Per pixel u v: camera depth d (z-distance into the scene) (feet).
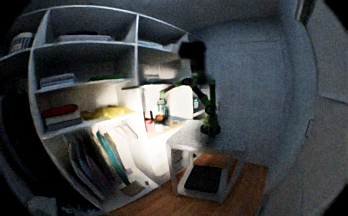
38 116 1.036
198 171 3.754
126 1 1.977
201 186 2.927
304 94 1.664
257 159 4.199
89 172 1.875
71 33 1.275
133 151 4.066
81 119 2.037
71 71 2.420
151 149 3.119
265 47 3.033
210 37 4.517
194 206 2.547
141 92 4.666
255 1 1.584
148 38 3.961
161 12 3.108
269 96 3.534
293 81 2.564
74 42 1.248
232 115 4.874
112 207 2.025
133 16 2.114
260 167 3.910
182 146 2.324
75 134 2.736
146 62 4.410
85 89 2.934
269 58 3.099
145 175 4.119
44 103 1.446
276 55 2.833
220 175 3.342
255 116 4.114
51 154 1.114
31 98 0.803
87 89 2.989
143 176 4.042
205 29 4.512
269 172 3.170
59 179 1.817
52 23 0.789
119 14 1.838
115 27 2.502
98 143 2.297
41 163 1.080
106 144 2.388
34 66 0.786
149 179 3.870
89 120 2.156
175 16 3.509
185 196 3.101
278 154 3.147
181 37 3.861
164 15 3.371
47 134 1.127
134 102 2.844
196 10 2.997
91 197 1.734
